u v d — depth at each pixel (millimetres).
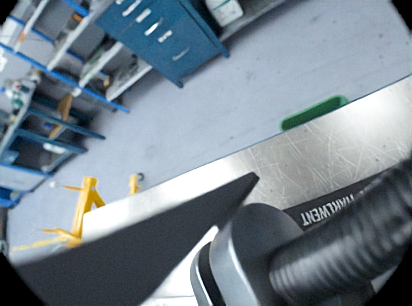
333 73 1089
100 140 2401
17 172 2685
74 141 2899
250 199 219
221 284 55
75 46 1850
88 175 2295
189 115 1647
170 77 1695
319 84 1117
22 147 2798
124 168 1917
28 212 3283
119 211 339
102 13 1134
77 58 1906
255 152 234
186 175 281
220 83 1569
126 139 2067
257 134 1240
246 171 233
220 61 1654
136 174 1781
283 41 1360
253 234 59
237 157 245
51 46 1785
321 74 1129
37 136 2050
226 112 1437
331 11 1215
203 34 1387
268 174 217
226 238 57
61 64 1984
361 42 1043
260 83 1354
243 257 52
